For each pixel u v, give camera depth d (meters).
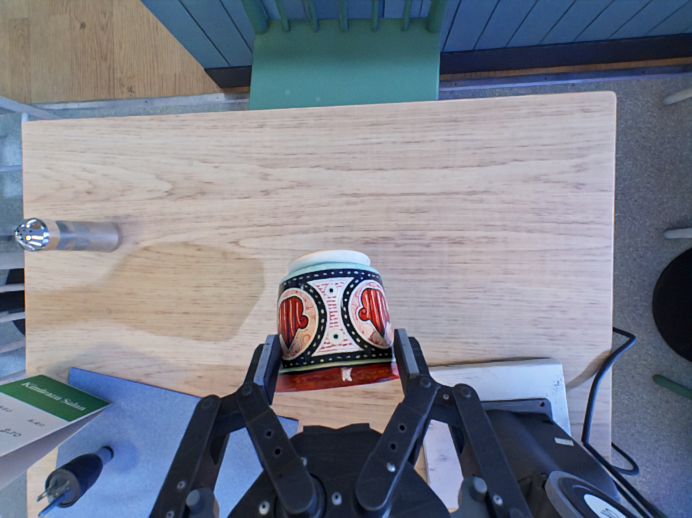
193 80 1.119
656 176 0.954
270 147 0.332
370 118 0.319
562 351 0.302
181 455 0.121
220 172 0.339
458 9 0.749
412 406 0.136
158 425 0.350
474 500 0.109
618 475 0.252
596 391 0.290
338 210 0.324
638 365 0.969
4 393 0.311
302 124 0.327
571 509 0.166
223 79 1.049
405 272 0.318
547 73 0.983
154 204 0.348
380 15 0.767
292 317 0.192
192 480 0.113
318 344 0.178
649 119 0.953
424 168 0.314
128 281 0.354
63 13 1.172
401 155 0.316
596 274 0.297
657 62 0.948
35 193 0.365
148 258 0.350
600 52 0.908
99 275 0.358
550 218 0.301
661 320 0.951
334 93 0.607
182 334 0.347
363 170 0.321
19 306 1.067
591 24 0.803
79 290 0.361
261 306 0.336
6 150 1.211
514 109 0.303
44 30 1.183
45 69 1.186
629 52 0.909
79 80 1.170
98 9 1.156
